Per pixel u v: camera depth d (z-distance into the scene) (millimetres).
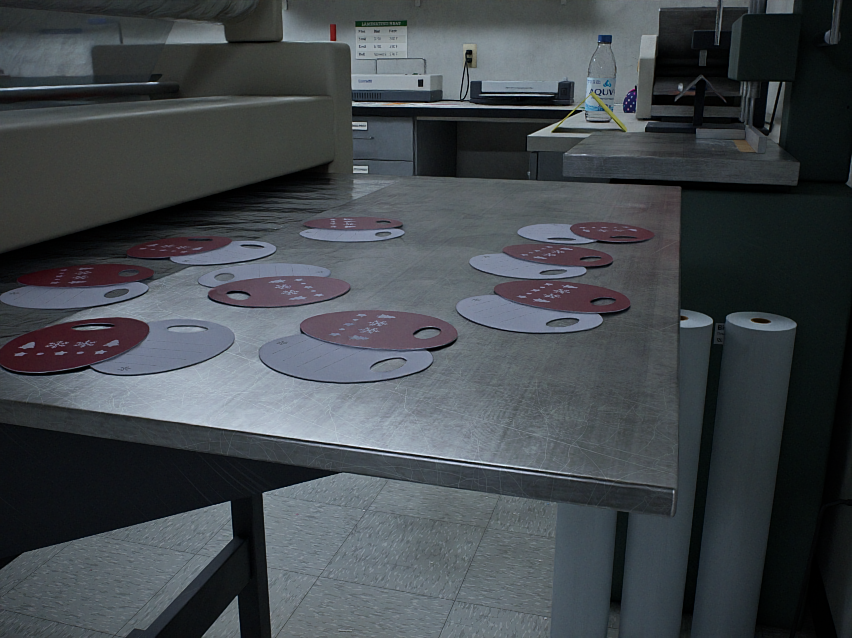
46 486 423
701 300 1536
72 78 4576
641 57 2701
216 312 497
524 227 755
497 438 329
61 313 494
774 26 1453
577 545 1460
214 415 350
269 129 950
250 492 388
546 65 4154
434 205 879
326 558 1910
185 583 1814
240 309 503
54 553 1921
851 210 1424
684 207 1501
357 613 1717
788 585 1633
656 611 1429
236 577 1348
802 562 1613
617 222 785
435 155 4009
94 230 746
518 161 4310
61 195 633
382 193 961
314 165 1079
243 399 367
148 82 1118
